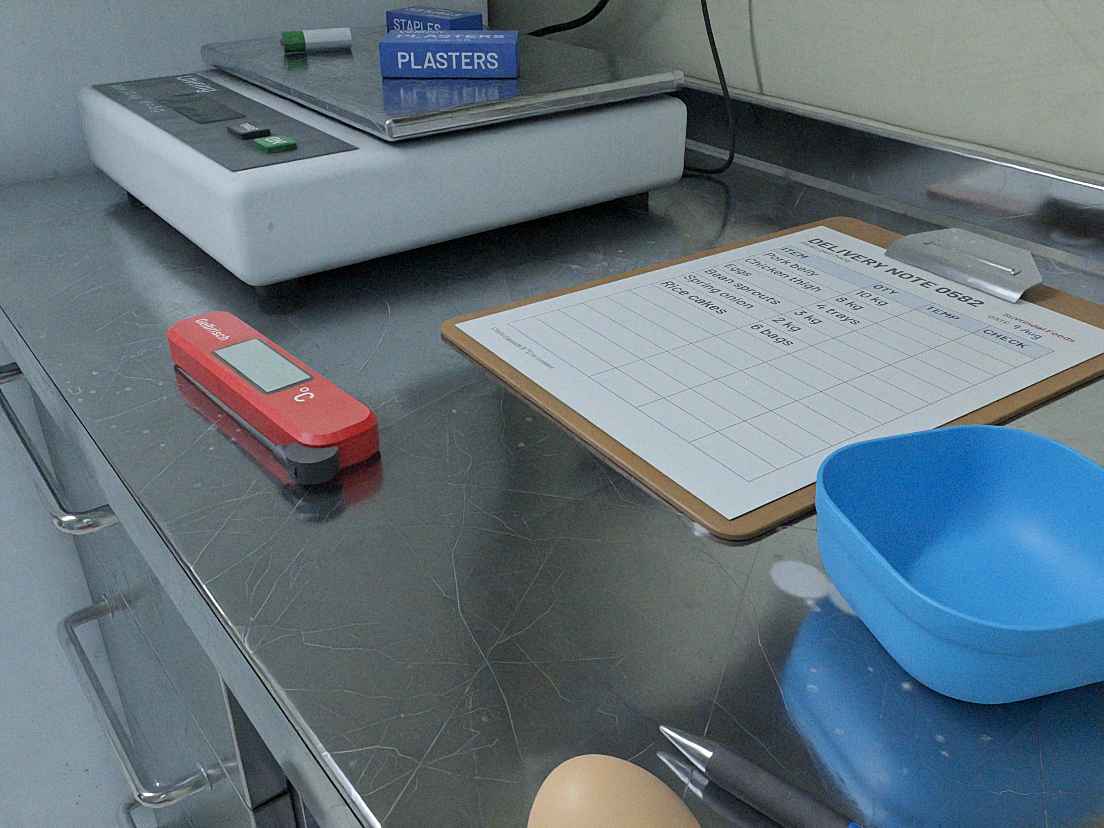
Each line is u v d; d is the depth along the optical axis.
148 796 0.664
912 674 0.297
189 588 0.363
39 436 0.865
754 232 0.665
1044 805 0.271
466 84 0.632
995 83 0.641
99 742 1.030
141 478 0.408
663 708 0.301
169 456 0.423
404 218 0.579
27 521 0.889
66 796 1.032
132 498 0.403
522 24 1.011
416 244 0.594
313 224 0.546
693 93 0.829
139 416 0.452
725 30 0.804
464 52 0.638
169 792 0.667
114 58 0.782
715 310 0.545
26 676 0.950
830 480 0.341
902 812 0.269
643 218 0.689
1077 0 0.587
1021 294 0.552
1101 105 0.594
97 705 0.733
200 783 0.677
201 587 0.351
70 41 0.758
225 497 0.397
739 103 0.793
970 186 0.657
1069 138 0.614
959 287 0.574
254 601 0.343
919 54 0.676
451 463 0.419
